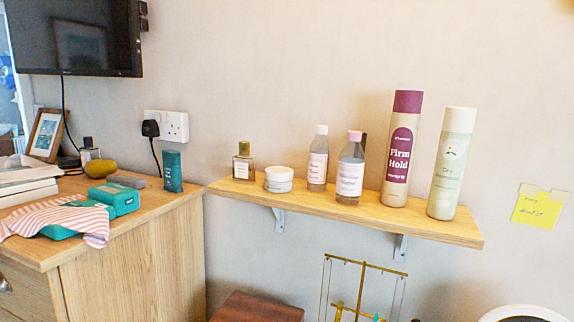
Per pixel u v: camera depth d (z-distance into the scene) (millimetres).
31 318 578
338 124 704
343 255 780
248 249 899
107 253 614
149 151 962
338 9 644
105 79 964
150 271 737
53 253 512
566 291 600
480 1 545
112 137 1015
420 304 730
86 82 1002
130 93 935
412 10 591
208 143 863
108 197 652
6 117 4149
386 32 619
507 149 584
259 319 770
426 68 606
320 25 667
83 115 1047
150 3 828
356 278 781
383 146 676
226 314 781
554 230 584
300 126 742
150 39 857
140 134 960
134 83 919
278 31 707
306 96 718
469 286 674
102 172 891
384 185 609
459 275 677
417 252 703
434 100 614
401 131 564
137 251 689
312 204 605
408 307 744
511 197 601
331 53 672
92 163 882
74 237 568
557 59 522
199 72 818
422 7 584
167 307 817
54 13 810
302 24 681
